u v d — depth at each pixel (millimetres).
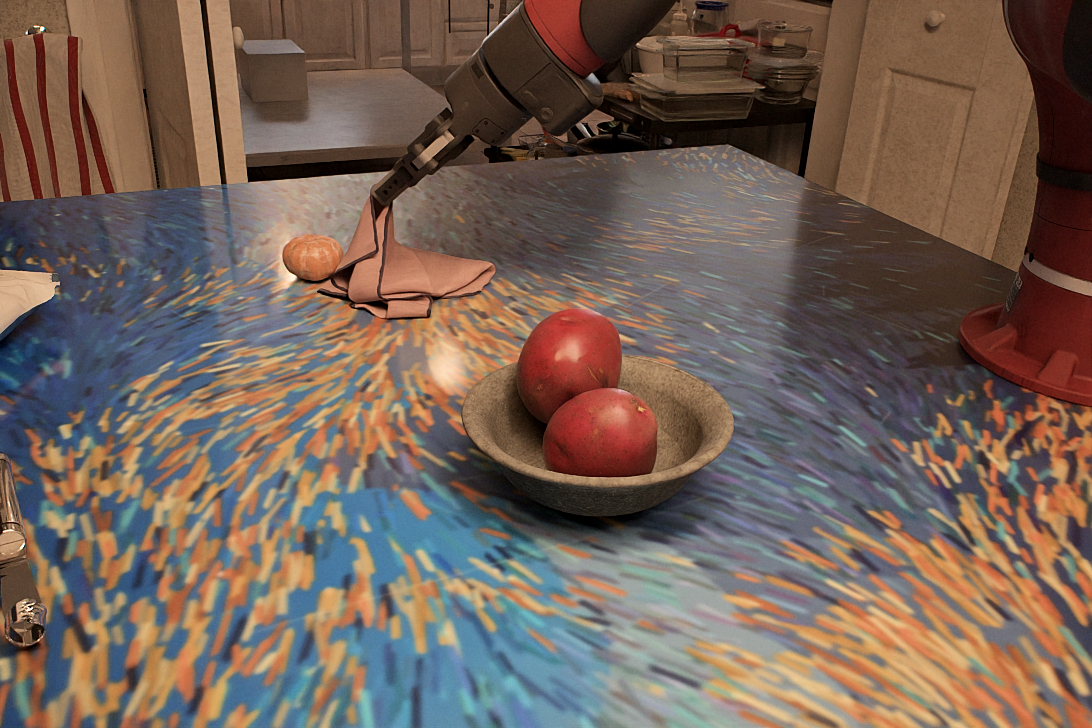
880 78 2218
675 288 998
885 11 2170
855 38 2474
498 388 680
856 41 2472
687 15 3326
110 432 710
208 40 1329
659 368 704
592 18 775
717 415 645
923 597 579
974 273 1069
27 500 632
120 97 1594
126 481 655
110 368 798
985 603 576
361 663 514
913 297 1000
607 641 536
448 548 604
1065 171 796
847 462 711
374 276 906
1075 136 788
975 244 2084
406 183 906
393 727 477
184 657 513
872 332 918
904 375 840
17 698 484
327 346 849
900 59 2159
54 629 528
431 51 5600
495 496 655
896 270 1069
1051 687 517
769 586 583
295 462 683
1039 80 786
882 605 571
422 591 567
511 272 1021
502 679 508
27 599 520
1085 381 820
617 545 613
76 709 479
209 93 1309
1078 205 795
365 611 550
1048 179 817
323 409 751
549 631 541
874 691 510
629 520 637
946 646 542
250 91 4167
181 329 868
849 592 580
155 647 519
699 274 1036
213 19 1272
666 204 1252
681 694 503
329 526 619
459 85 840
